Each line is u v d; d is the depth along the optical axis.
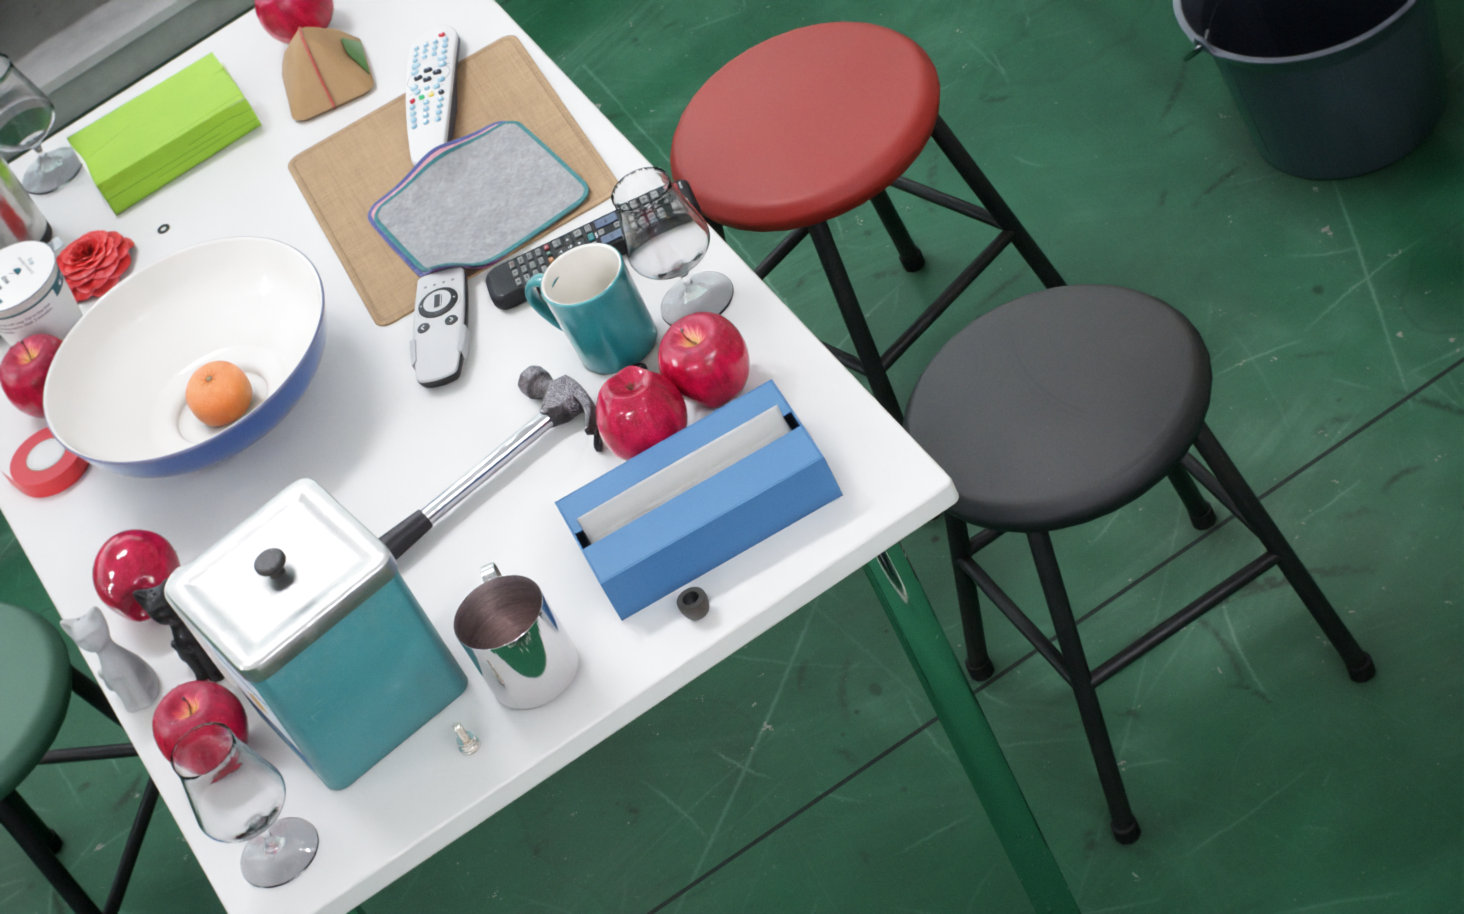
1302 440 3.772
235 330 3.290
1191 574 3.698
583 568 2.946
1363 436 3.744
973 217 3.900
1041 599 3.749
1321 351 3.852
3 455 3.334
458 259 3.272
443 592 2.987
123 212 3.536
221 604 2.813
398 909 3.775
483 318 3.218
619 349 3.076
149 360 3.293
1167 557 3.726
